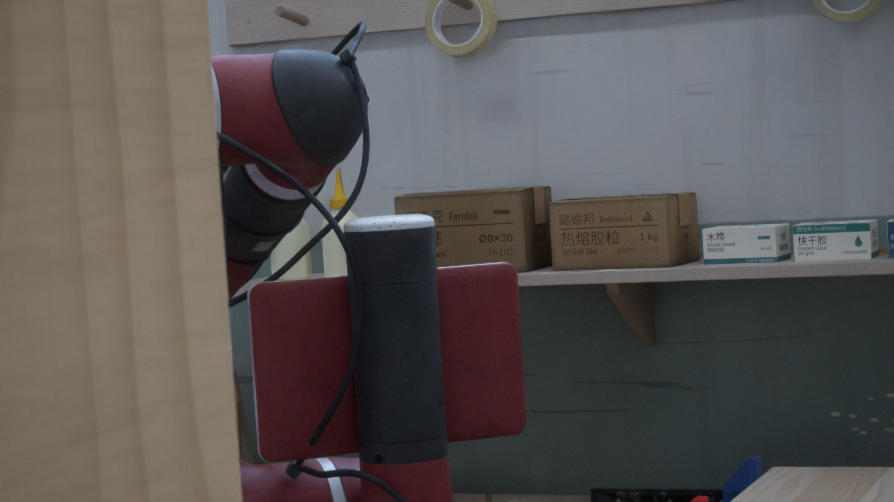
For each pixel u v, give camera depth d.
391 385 1.657
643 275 2.600
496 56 2.862
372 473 1.671
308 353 1.684
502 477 2.907
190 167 0.561
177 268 0.551
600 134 2.807
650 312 2.777
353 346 1.653
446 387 1.725
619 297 2.650
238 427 2.942
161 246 0.544
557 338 2.856
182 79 0.558
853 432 2.694
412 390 1.659
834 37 2.664
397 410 1.657
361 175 1.709
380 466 1.665
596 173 2.814
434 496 1.668
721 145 2.738
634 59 2.779
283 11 2.878
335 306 1.691
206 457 0.563
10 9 0.480
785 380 2.726
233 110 1.699
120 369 0.521
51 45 0.496
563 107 2.826
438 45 2.815
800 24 2.682
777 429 2.736
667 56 2.759
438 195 2.729
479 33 2.791
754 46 2.709
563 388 2.858
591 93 2.808
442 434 1.682
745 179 2.728
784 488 2.468
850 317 2.684
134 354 0.528
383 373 1.658
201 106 0.568
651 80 2.771
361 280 1.649
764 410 2.742
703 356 2.771
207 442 0.564
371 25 2.915
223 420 0.573
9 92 0.478
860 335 2.680
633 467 2.824
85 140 0.509
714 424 2.772
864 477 2.509
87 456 0.504
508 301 1.744
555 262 2.681
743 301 2.742
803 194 2.697
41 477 0.484
